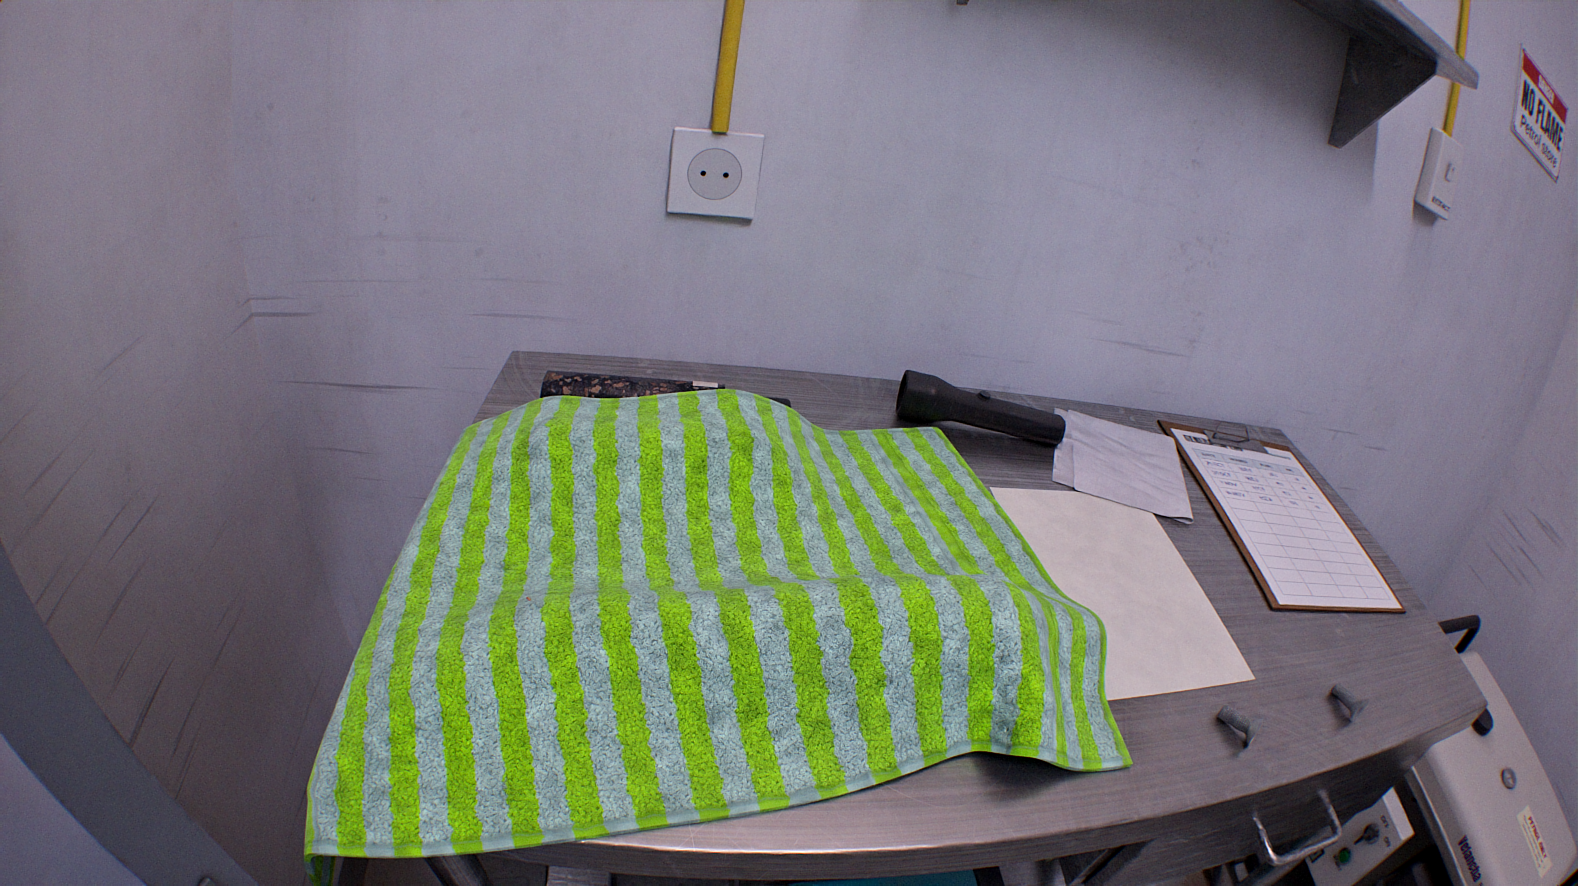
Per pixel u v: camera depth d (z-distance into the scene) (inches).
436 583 16.82
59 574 13.44
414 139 22.98
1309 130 23.95
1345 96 22.28
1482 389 33.02
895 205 26.23
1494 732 27.40
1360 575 22.64
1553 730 27.09
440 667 13.95
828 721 14.81
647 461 20.48
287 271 25.17
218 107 19.51
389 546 34.20
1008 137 24.75
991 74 23.31
